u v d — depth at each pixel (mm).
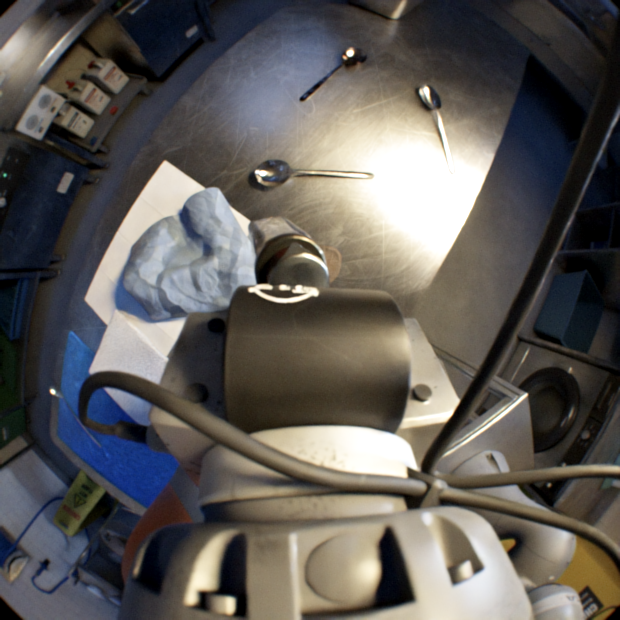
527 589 156
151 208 384
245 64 357
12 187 566
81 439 424
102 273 392
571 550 178
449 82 367
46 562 489
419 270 407
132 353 394
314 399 59
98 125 1027
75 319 399
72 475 1423
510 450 588
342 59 360
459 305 1334
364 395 60
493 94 369
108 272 392
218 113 369
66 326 400
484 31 340
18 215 685
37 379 1319
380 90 370
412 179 391
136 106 1146
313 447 54
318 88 366
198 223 361
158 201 383
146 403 403
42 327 1279
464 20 337
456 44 352
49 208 884
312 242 130
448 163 386
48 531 781
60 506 986
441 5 330
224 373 57
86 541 1005
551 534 239
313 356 60
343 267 404
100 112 1003
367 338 63
